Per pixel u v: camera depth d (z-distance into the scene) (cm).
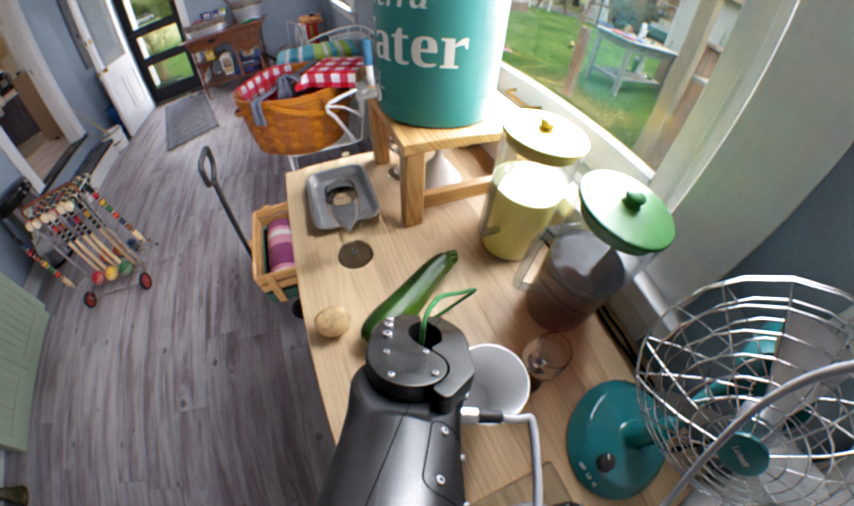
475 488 28.8
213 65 282.0
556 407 34.8
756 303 21.5
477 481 29.3
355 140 126.8
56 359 89.4
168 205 163.3
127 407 86.0
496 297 45.2
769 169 16.7
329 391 35.7
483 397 35.2
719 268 24.7
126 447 75.3
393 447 10.6
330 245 50.4
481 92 38.8
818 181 12.2
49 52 112.3
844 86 7.3
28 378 73.7
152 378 96.5
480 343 40.6
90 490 57.9
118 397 87.5
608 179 28.7
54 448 62.1
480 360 31.2
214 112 247.8
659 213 25.9
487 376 33.7
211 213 158.5
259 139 114.6
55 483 52.2
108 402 84.8
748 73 16.2
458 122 41.3
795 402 8.8
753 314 22.0
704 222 25.6
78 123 167.0
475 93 38.2
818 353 7.8
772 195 17.0
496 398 32.8
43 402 73.2
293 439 90.9
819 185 12.8
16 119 182.9
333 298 44.2
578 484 28.2
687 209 27.4
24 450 52.5
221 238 146.7
